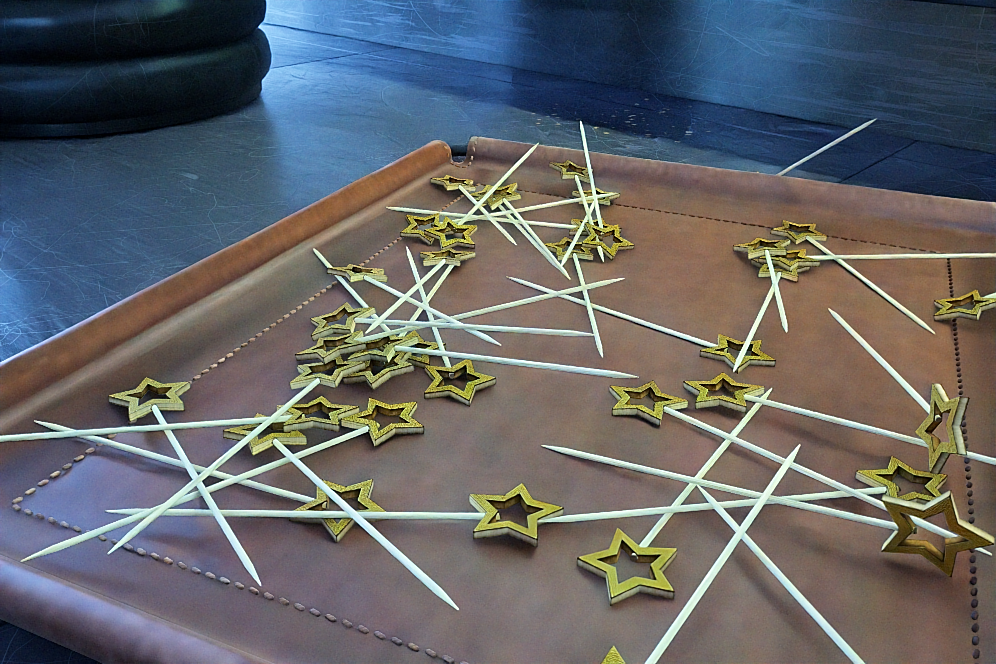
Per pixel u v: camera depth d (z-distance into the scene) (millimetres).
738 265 465
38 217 539
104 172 620
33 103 669
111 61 681
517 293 432
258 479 298
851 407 342
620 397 341
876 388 355
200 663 207
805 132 733
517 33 947
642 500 290
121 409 334
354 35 1119
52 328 409
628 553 266
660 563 259
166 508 264
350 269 440
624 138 712
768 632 240
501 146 603
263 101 814
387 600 249
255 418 318
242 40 772
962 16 664
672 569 261
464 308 416
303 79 901
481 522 271
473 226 494
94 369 351
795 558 266
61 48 658
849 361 374
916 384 358
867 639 238
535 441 319
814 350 383
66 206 557
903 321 409
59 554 261
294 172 623
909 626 242
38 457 306
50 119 681
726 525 279
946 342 391
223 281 418
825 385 356
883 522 262
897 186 608
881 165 652
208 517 280
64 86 668
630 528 277
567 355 377
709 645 236
